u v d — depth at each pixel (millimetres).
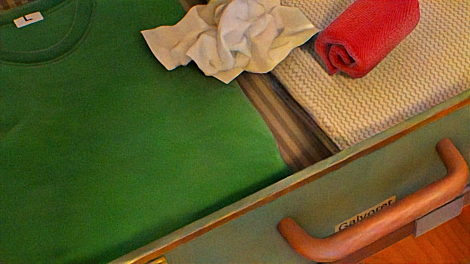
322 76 851
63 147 813
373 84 841
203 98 841
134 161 808
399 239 865
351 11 813
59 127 825
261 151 804
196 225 677
